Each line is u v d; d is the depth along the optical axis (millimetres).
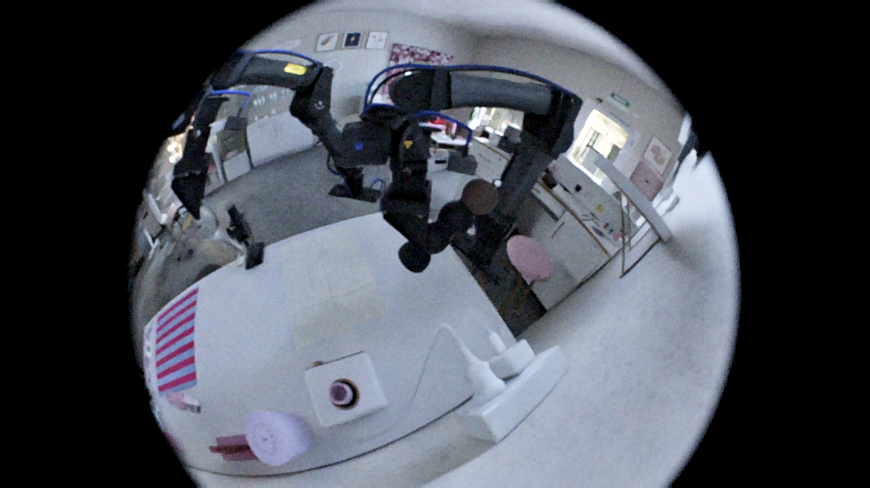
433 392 326
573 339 239
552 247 1204
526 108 179
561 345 263
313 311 351
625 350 92
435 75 125
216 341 231
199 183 95
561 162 1205
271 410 221
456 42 1546
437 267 486
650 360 56
